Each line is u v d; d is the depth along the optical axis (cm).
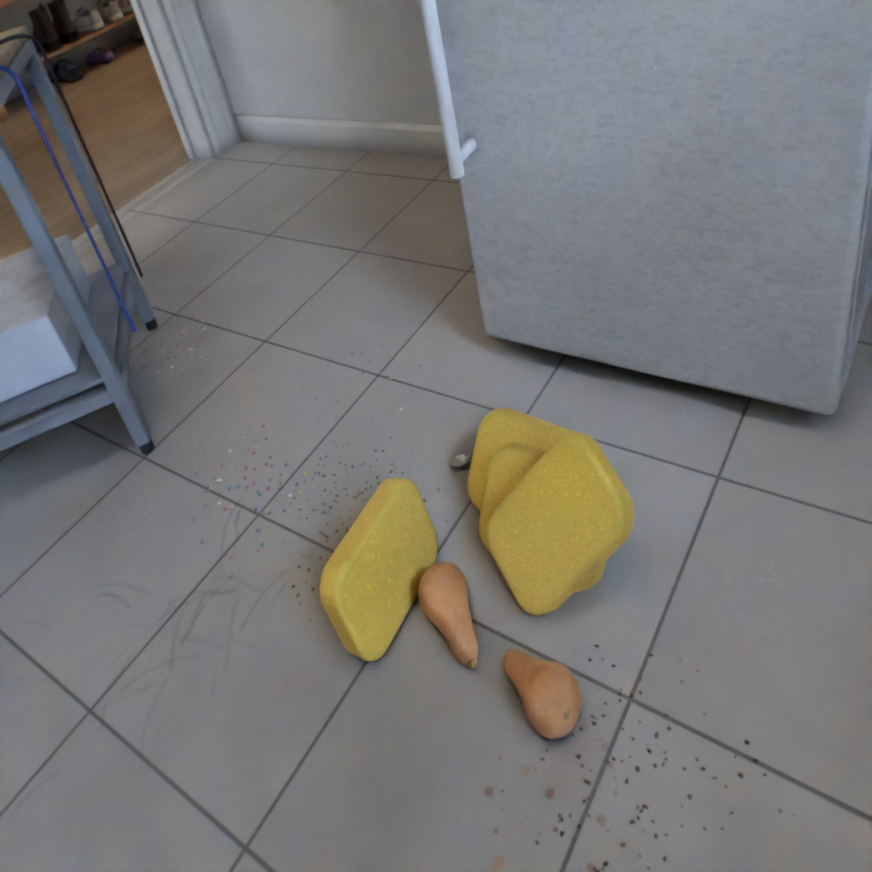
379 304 155.2
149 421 142.6
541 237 112.0
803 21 77.3
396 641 94.9
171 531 118.9
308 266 174.5
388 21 192.1
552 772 78.9
